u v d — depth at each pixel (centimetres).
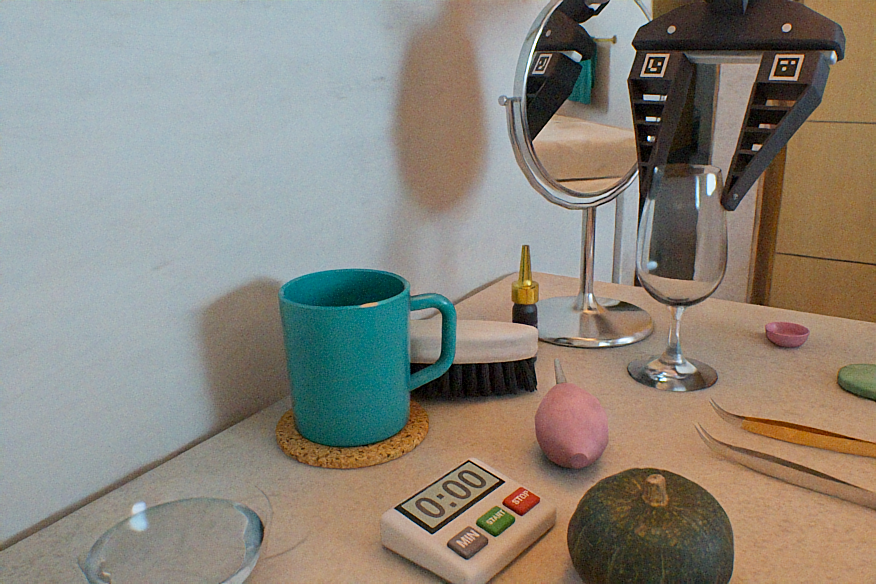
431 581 36.2
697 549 31.6
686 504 33.4
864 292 192.1
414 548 36.6
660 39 56.5
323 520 41.0
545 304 70.4
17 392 39.9
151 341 46.6
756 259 208.4
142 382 46.5
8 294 38.8
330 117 57.1
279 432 49.2
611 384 56.4
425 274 71.5
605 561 32.4
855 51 179.4
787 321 68.1
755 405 52.8
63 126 39.9
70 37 39.5
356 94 59.3
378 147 62.6
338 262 60.5
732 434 49.0
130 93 42.9
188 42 45.6
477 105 74.8
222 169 49.2
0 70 36.8
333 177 58.4
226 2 47.5
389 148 63.9
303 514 41.6
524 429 50.2
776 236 199.9
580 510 34.8
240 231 51.3
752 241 206.6
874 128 181.5
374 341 45.0
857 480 43.6
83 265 42.0
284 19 51.8
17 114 37.8
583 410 44.2
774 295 204.1
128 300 44.8
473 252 78.5
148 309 46.0
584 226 65.4
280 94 52.5
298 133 54.6
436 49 67.5
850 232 190.2
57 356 41.5
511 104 56.9
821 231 193.7
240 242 51.5
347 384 45.4
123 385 45.3
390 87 62.7
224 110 48.6
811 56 49.9
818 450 46.9
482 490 39.9
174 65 45.0
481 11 72.9
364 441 46.8
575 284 79.7
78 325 42.3
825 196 191.0
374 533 39.8
